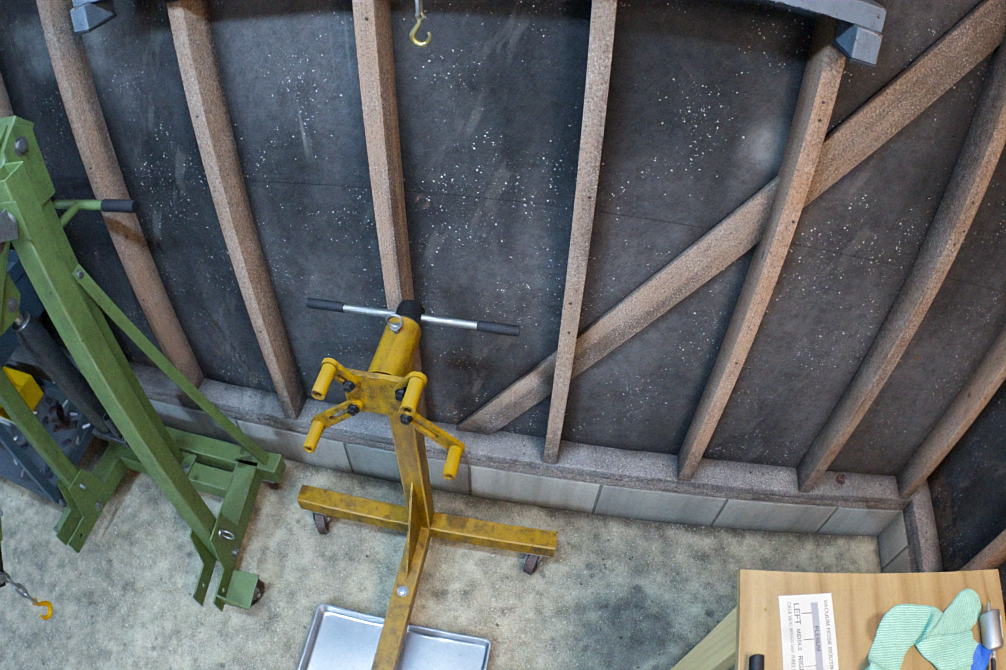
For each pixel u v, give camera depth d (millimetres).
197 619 1673
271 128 1264
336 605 1747
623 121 1117
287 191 1379
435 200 1330
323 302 1362
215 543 1584
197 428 2104
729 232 1214
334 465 2060
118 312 1394
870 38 704
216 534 1593
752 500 1780
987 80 813
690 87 1036
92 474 1822
